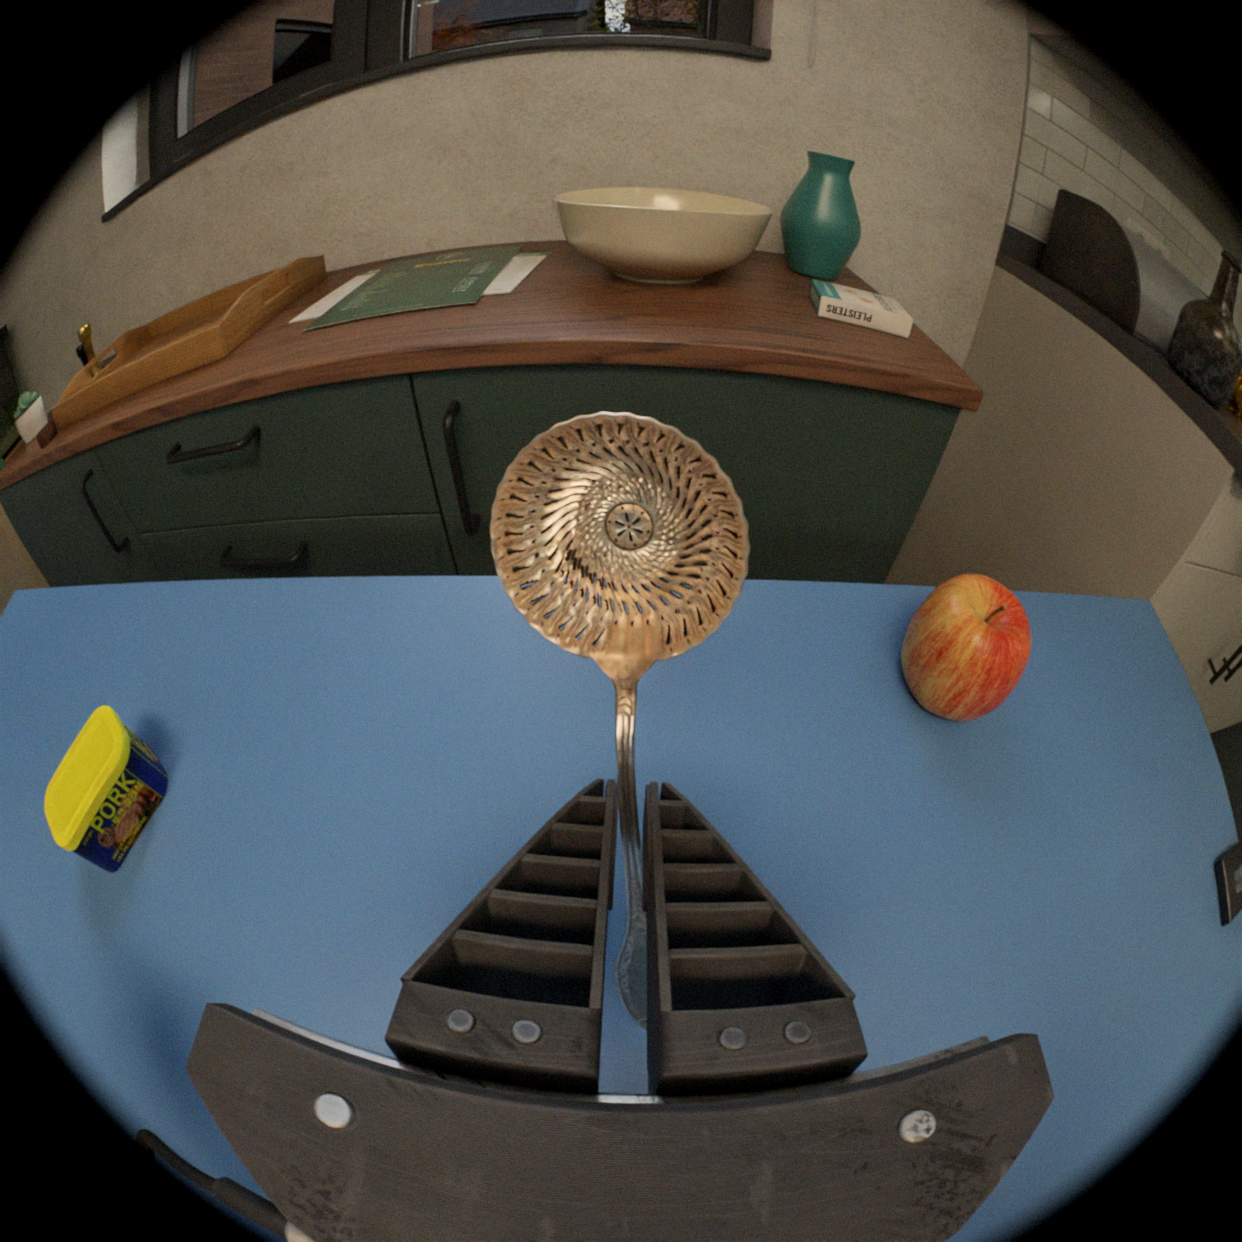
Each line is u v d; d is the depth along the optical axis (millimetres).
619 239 439
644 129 542
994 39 262
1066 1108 111
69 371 625
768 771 257
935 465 501
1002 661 227
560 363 421
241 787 228
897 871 222
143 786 196
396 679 280
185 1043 125
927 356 452
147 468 459
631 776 124
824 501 548
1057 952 180
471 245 684
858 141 522
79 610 293
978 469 820
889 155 531
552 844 116
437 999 64
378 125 480
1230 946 130
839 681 292
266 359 420
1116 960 166
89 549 550
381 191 580
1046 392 600
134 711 244
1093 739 264
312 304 538
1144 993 143
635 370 437
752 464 515
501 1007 65
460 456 503
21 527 474
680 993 83
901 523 567
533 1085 59
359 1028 162
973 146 472
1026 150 436
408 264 616
